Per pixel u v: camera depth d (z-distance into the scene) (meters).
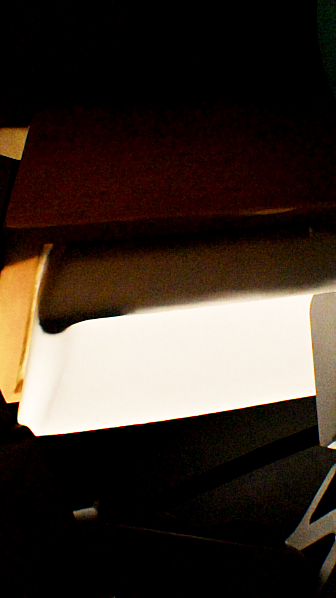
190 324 0.220
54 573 0.108
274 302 0.227
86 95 0.163
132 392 0.215
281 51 0.163
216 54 0.160
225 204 0.146
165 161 0.152
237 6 0.148
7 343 0.180
